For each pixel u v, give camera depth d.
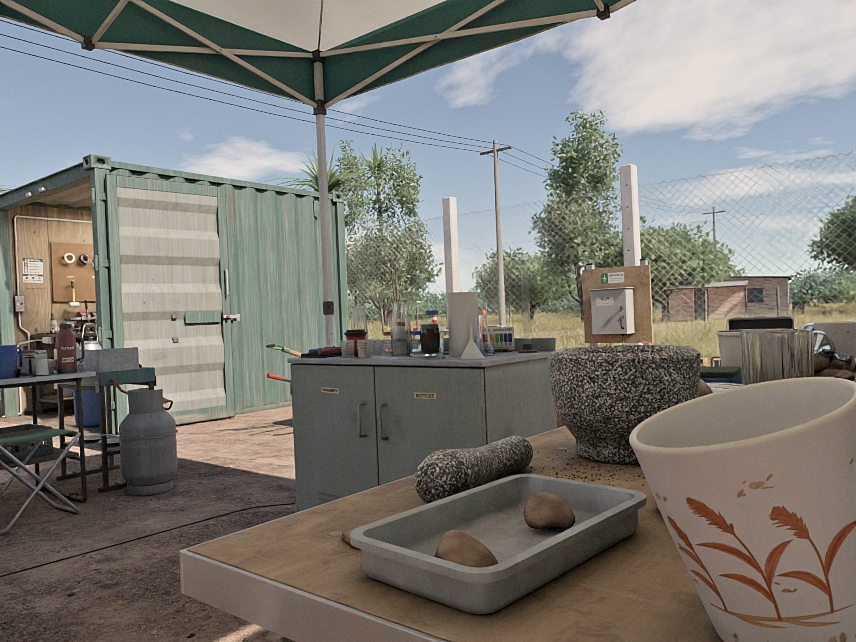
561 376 0.576
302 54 3.227
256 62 3.058
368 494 0.500
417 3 2.879
